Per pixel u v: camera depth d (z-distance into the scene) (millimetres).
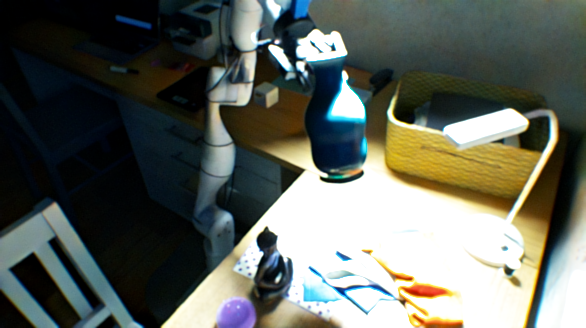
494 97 1172
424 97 1254
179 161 1545
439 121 1087
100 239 1911
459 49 1328
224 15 1627
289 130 1285
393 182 1104
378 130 1278
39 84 2120
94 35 1850
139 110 1587
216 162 1073
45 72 2124
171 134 1465
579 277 649
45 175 2250
